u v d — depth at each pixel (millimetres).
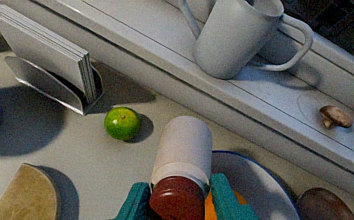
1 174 250
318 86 356
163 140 176
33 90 312
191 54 294
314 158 377
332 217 383
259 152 404
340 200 384
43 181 238
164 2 332
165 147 159
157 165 142
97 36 322
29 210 221
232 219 88
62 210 254
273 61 349
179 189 113
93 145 303
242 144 399
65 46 228
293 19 217
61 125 301
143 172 309
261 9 259
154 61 283
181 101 386
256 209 314
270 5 244
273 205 297
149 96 379
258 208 313
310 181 414
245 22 207
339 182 415
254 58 343
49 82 268
